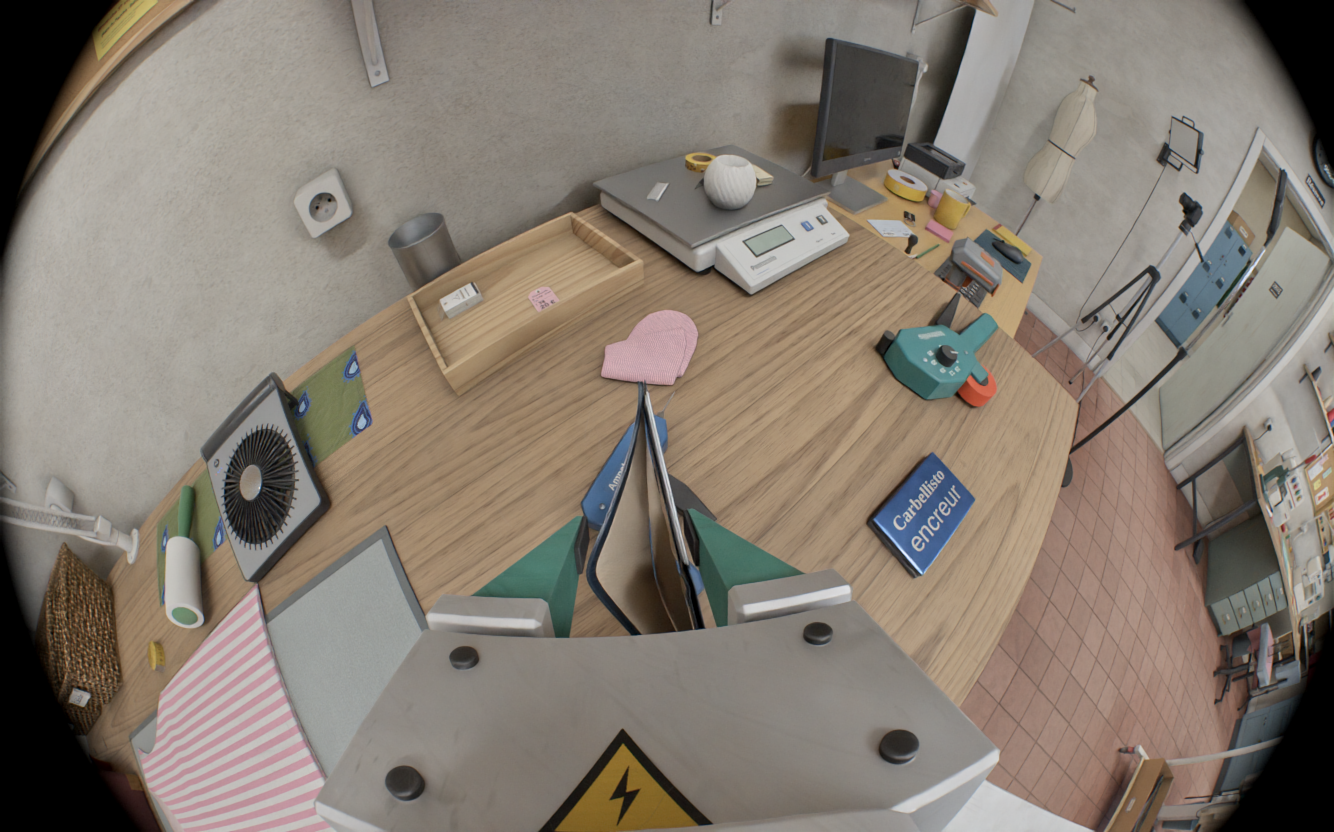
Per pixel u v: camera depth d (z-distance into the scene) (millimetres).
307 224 306
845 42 523
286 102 207
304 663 202
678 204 504
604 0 372
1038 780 551
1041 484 342
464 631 74
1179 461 1178
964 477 349
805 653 63
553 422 370
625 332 439
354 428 351
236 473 257
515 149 483
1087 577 1000
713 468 351
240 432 271
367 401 372
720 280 497
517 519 315
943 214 884
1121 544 1056
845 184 957
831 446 367
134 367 171
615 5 387
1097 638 833
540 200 578
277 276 333
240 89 146
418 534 297
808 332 452
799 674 57
